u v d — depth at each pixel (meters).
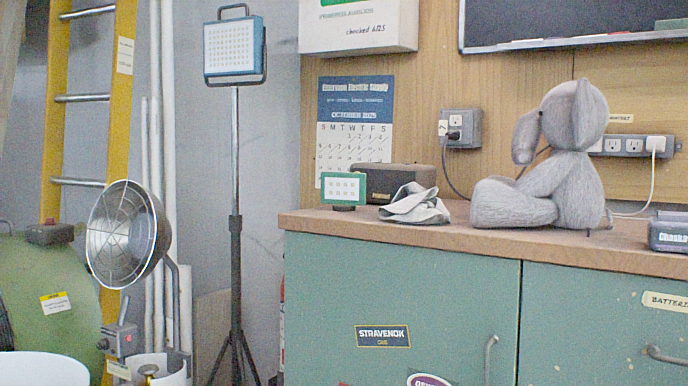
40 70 2.852
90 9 2.054
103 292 1.954
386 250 1.165
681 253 0.892
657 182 1.356
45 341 1.634
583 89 1.012
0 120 2.205
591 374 0.964
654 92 1.345
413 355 1.149
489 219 1.098
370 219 1.219
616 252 0.918
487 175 1.583
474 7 1.553
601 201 1.101
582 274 0.959
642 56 1.353
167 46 1.943
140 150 2.462
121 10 1.939
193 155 2.281
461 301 1.083
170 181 1.989
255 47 1.712
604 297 0.943
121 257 1.539
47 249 1.790
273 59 2.024
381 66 1.739
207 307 2.056
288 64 1.990
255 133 2.096
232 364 1.883
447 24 1.613
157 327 1.997
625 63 1.374
